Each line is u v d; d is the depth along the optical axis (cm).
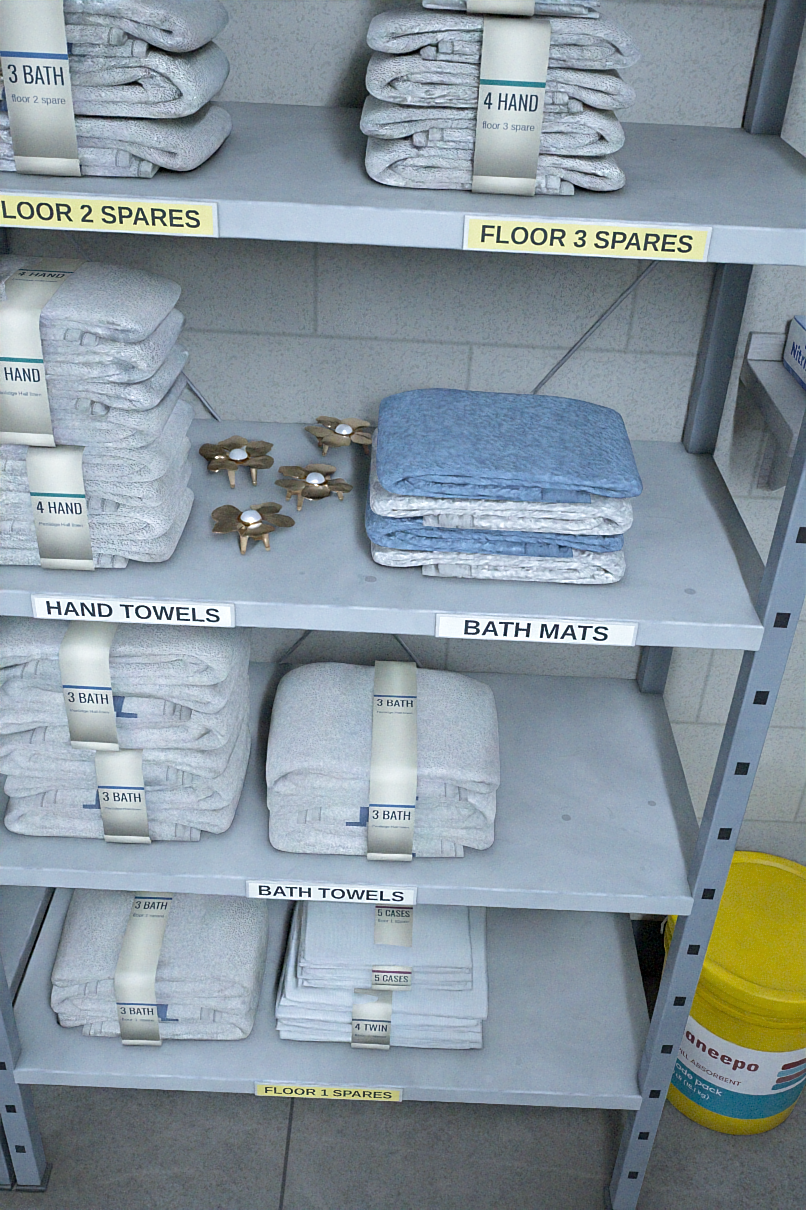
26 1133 169.0
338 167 107.8
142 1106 189.7
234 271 145.4
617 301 145.1
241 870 140.5
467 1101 163.0
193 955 160.8
